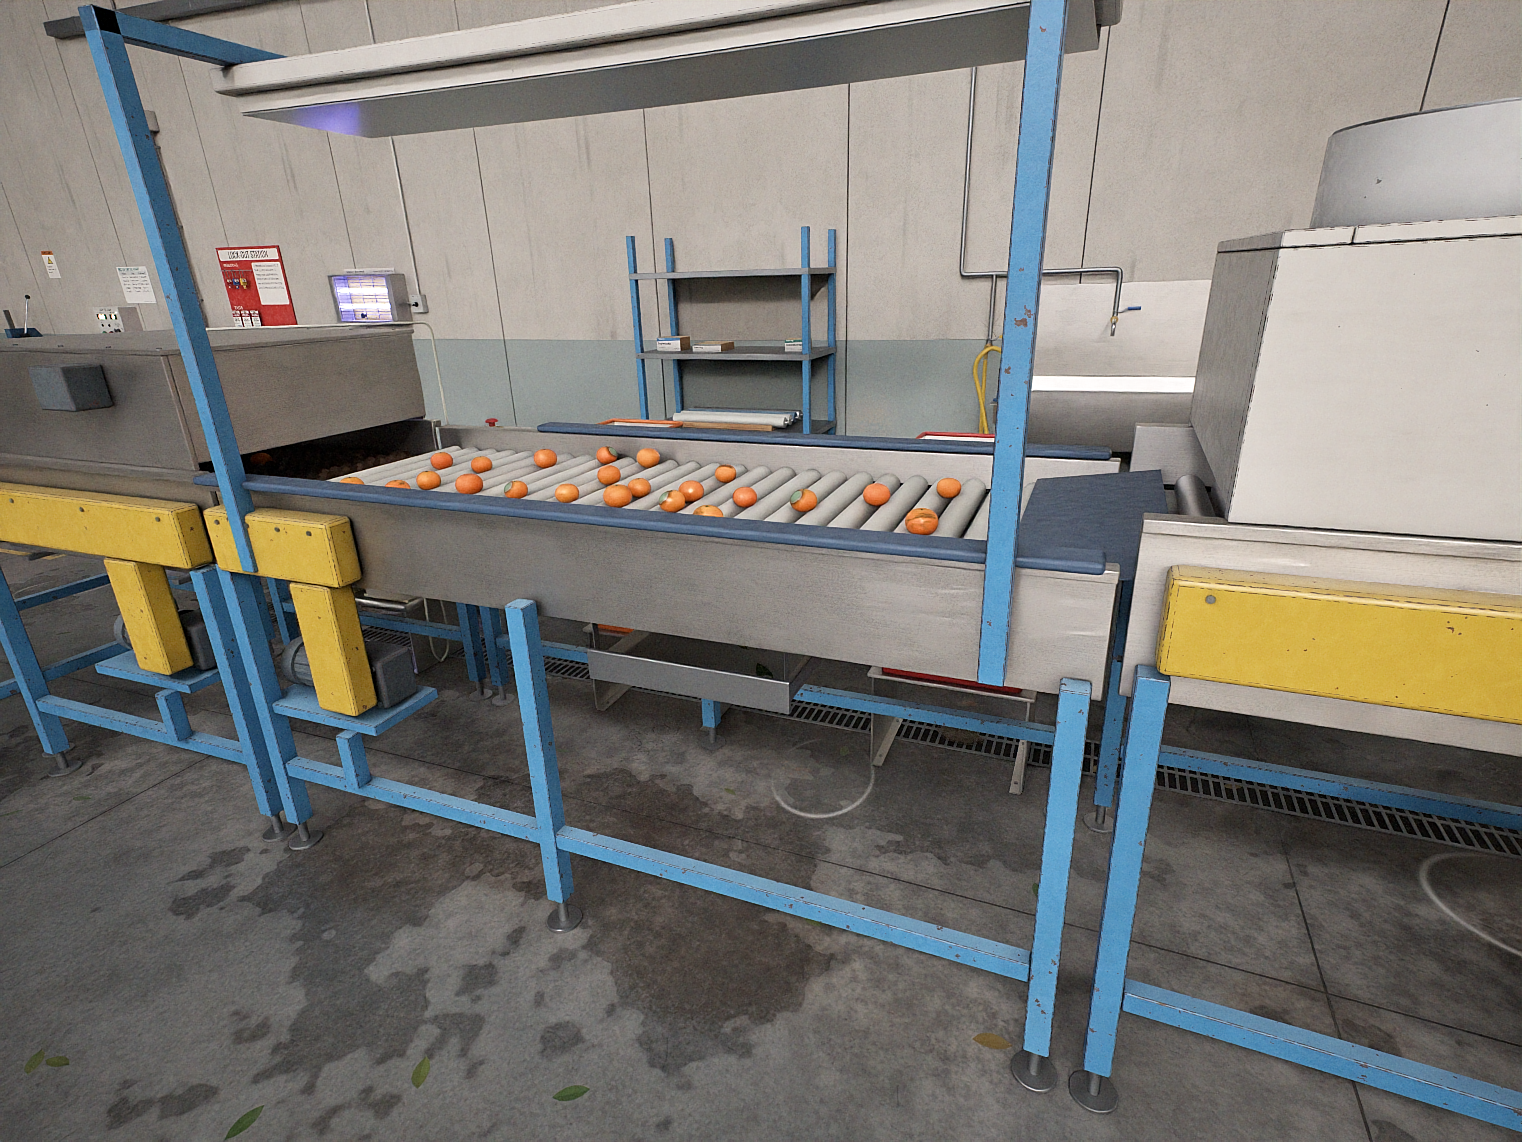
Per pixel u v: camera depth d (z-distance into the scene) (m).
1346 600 1.027
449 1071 1.551
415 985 1.739
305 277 5.707
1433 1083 1.213
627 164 4.538
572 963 1.776
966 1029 1.596
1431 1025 1.594
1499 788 2.272
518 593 1.660
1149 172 3.632
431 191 5.083
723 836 2.154
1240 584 1.070
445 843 2.168
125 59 1.518
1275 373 1.020
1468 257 0.919
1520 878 1.954
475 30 1.465
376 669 1.930
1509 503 0.978
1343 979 1.692
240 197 5.687
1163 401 3.409
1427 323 0.951
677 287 4.665
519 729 2.702
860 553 1.307
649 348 4.864
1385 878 1.957
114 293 6.504
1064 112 3.679
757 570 1.422
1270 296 0.998
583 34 1.392
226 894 2.024
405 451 2.561
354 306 5.501
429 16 4.703
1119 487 1.685
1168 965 1.729
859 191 4.117
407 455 2.559
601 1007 1.668
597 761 2.507
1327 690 1.069
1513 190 1.042
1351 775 2.338
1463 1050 1.546
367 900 1.982
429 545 1.711
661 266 4.660
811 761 2.470
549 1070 1.544
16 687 2.549
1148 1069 1.513
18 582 4.250
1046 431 3.623
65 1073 1.592
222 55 1.669
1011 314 1.052
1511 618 0.969
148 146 1.562
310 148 5.325
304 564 1.775
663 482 2.026
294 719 2.819
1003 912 1.876
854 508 1.717
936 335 4.203
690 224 4.512
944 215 4.003
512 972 1.760
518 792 2.370
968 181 3.877
